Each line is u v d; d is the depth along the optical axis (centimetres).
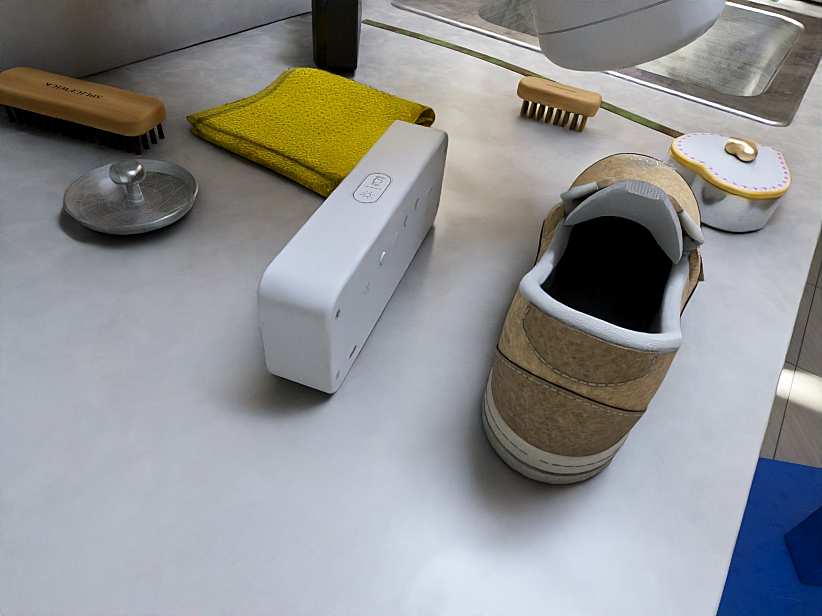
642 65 100.3
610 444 23.1
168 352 28.3
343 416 26.5
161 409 25.9
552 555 22.6
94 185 36.8
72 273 31.8
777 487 128.8
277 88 49.1
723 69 93.6
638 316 30.9
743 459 26.7
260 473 24.0
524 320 20.7
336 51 53.3
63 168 39.3
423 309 32.2
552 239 26.7
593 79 60.4
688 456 26.6
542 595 21.4
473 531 23.0
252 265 33.7
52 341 28.2
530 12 87.2
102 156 40.9
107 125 39.7
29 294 30.3
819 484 130.4
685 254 25.0
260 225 36.6
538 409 21.8
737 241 40.2
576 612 21.1
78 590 20.1
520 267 35.8
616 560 22.6
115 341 28.5
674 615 21.3
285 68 55.3
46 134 42.4
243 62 55.4
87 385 26.5
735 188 38.7
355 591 20.9
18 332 28.4
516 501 24.1
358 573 21.4
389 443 25.6
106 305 30.3
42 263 32.2
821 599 111.2
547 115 51.2
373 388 27.8
